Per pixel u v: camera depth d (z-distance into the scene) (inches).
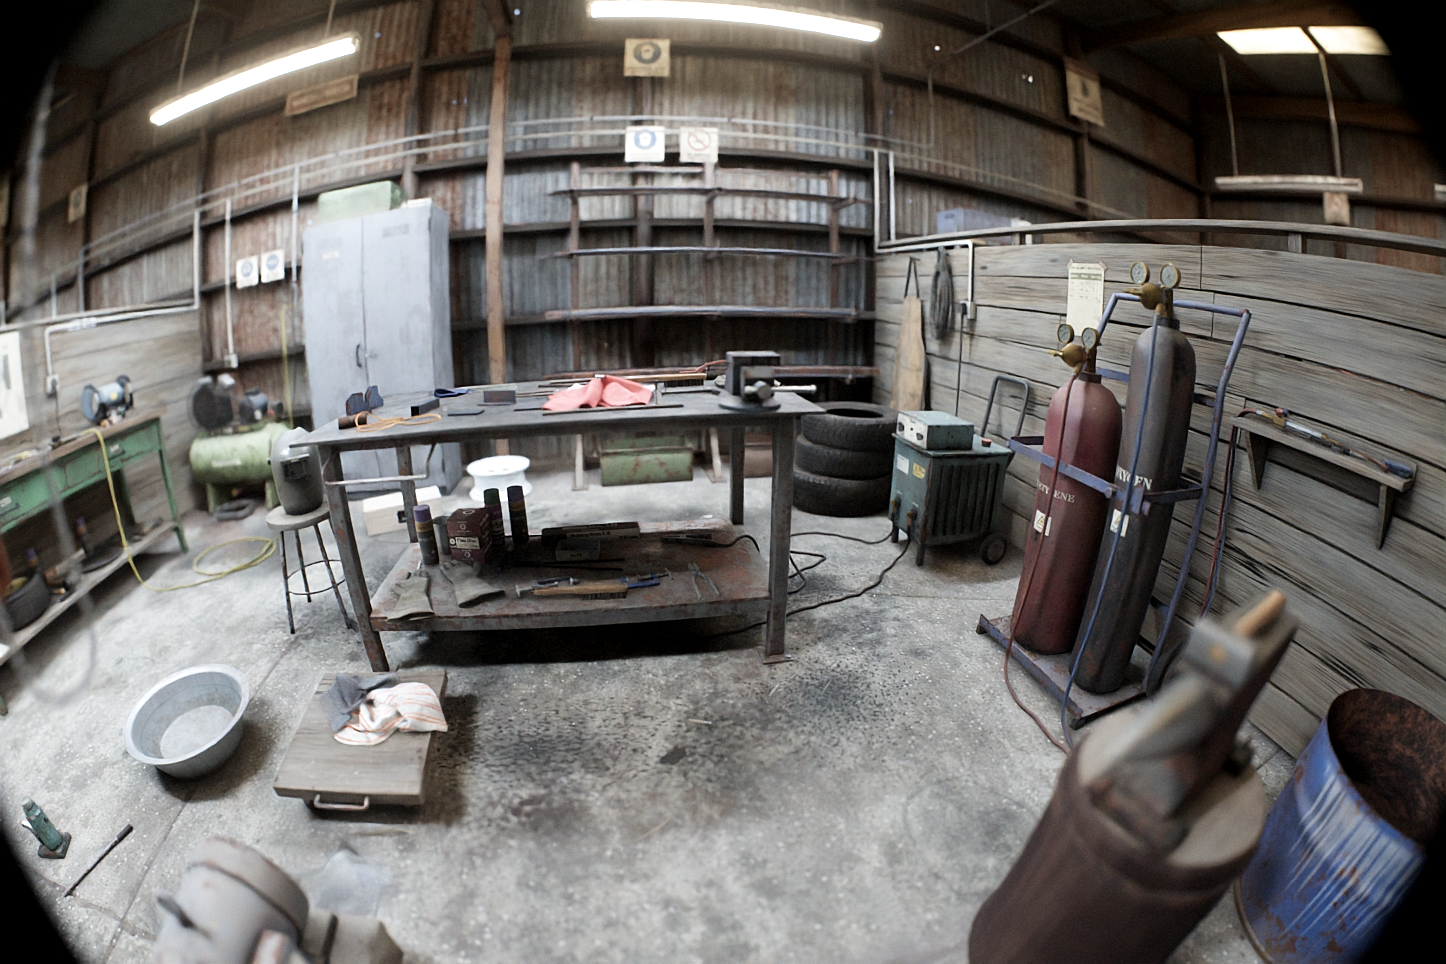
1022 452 64.26
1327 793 20.54
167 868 26.67
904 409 136.25
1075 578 61.80
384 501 110.27
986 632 75.40
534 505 124.94
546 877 39.40
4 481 35.30
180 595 73.92
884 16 128.58
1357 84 63.61
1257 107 116.95
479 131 123.05
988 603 83.42
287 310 125.25
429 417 59.69
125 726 35.12
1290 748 37.87
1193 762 20.31
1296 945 17.04
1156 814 20.31
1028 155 150.25
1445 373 19.50
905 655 71.72
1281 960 17.67
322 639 69.29
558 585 70.78
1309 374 37.70
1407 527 25.51
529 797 48.09
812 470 120.71
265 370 128.66
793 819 46.89
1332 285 32.17
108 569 63.30
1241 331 42.52
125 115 82.80
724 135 135.89
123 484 81.56
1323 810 20.30
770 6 85.25
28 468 41.18
